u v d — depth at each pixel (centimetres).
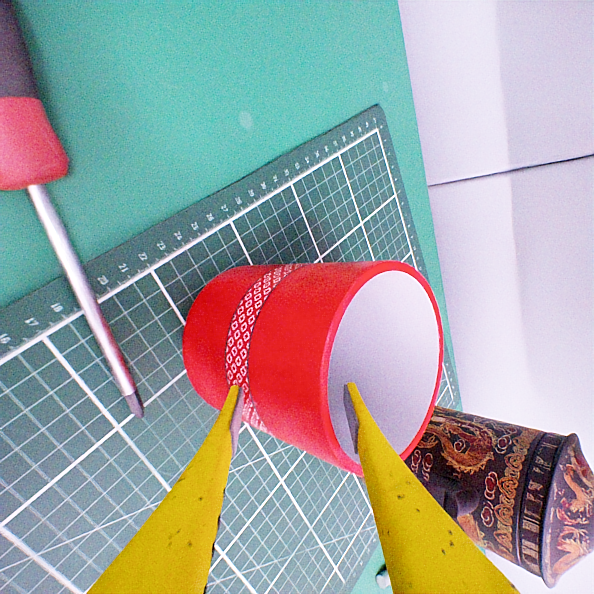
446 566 7.5
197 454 11.0
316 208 24.3
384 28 28.5
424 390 17.1
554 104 26.7
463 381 42.1
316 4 23.7
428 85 31.7
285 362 12.9
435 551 7.8
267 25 21.3
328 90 24.9
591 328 31.1
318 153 24.2
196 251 18.9
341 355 21.0
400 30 29.9
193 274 18.8
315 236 24.4
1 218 13.9
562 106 26.4
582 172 27.2
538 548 19.8
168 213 18.1
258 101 21.2
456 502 19.3
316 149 24.0
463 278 36.9
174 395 18.5
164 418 18.3
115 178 16.4
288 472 24.1
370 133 27.6
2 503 14.2
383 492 9.6
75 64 15.2
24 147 12.2
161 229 17.6
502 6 26.3
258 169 21.3
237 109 20.3
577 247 29.4
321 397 11.8
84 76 15.4
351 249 27.0
